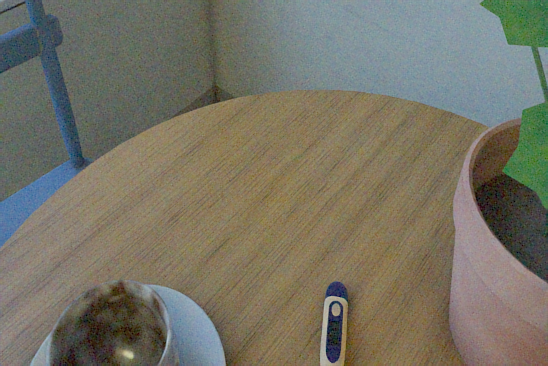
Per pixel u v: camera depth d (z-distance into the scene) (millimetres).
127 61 1396
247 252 451
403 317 411
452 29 1077
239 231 466
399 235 465
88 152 1410
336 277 435
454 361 387
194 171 515
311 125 564
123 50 1371
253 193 497
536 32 243
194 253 449
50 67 841
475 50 1064
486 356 351
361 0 1195
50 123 1277
